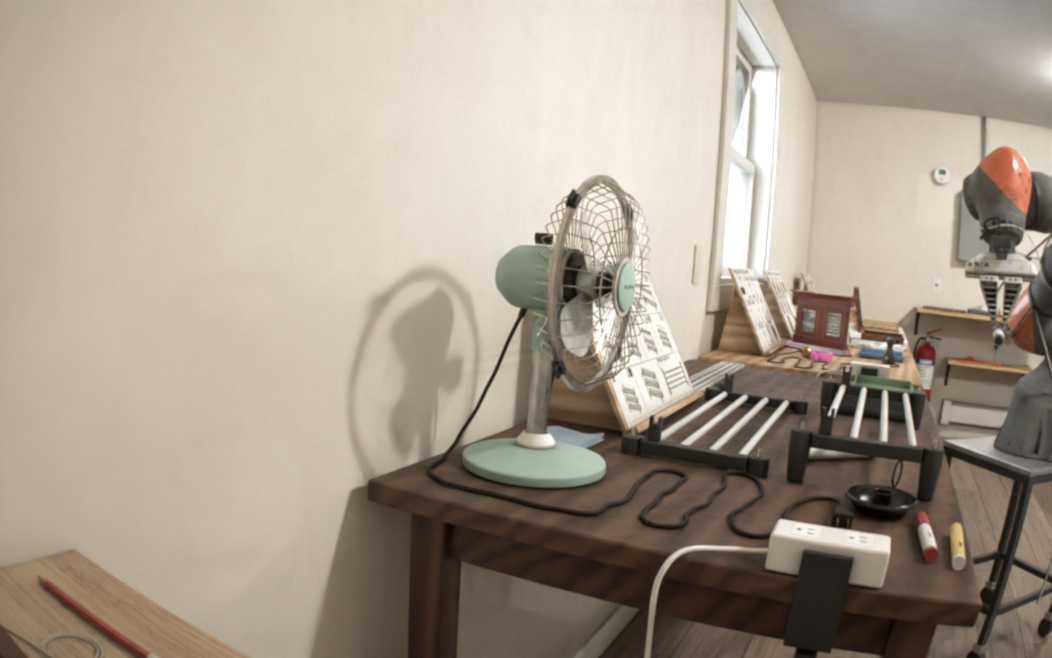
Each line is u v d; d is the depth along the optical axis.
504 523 0.816
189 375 0.661
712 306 2.447
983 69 3.441
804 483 1.004
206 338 0.676
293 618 0.821
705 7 2.100
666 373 1.476
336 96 0.793
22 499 0.495
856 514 0.874
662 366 1.471
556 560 0.858
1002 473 1.706
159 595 0.638
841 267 5.056
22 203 0.477
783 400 1.519
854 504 0.881
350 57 0.803
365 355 0.901
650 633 0.731
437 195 0.997
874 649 0.699
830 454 1.130
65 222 0.519
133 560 0.609
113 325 0.577
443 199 1.011
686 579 0.728
